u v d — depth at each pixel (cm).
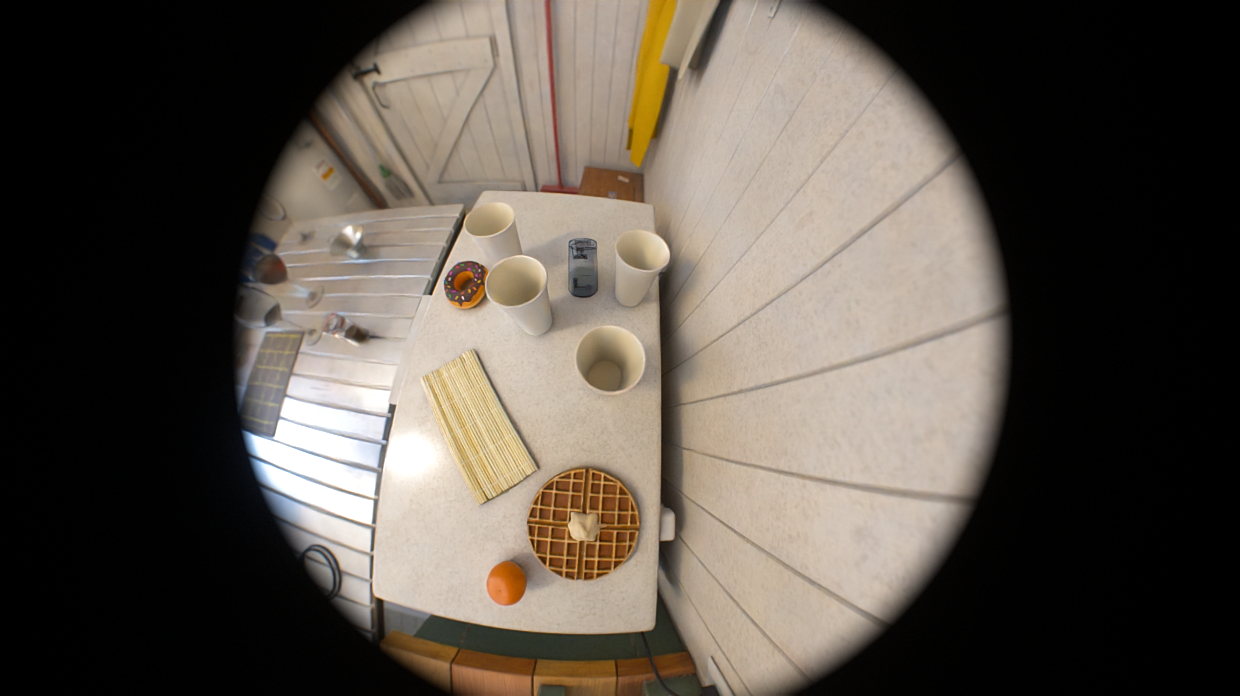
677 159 59.5
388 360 42.6
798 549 14.5
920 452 8.2
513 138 107.6
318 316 42.6
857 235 13.1
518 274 33.5
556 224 50.8
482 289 39.8
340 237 45.9
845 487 12.3
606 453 35.1
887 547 8.3
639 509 32.6
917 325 9.2
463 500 29.4
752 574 18.5
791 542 15.4
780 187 20.8
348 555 26.8
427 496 28.5
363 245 49.8
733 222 30.7
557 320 42.2
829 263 15.6
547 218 51.2
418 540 25.7
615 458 35.0
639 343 28.1
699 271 42.4
